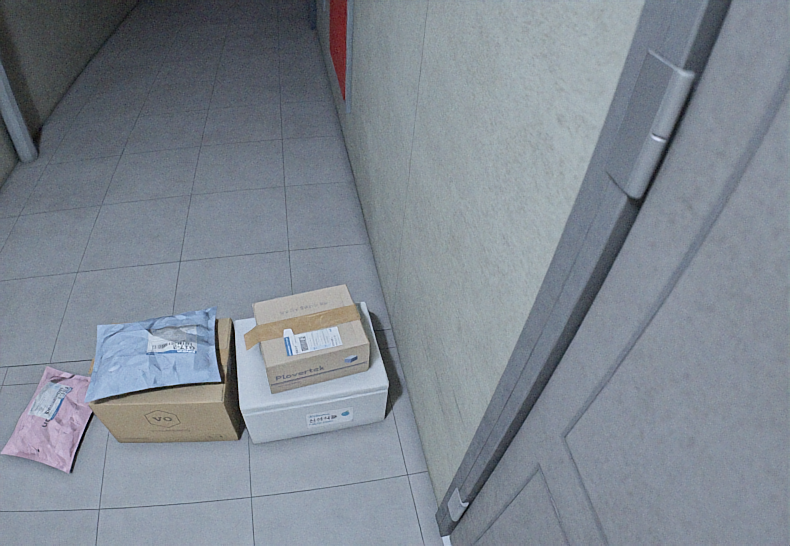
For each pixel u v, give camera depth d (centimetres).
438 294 95.5
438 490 109.8
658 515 35.7
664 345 34.9
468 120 70.1
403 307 129.7
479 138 66.8
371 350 120.0
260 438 117.9
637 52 31.7
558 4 42.5
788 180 22.7
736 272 27.4
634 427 39.1
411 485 115.7
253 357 115.7
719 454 29.2
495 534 75.2
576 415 48.6
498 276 65.6
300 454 119.3
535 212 53.3
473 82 66.3
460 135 74.1
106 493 105.5
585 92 40.8
